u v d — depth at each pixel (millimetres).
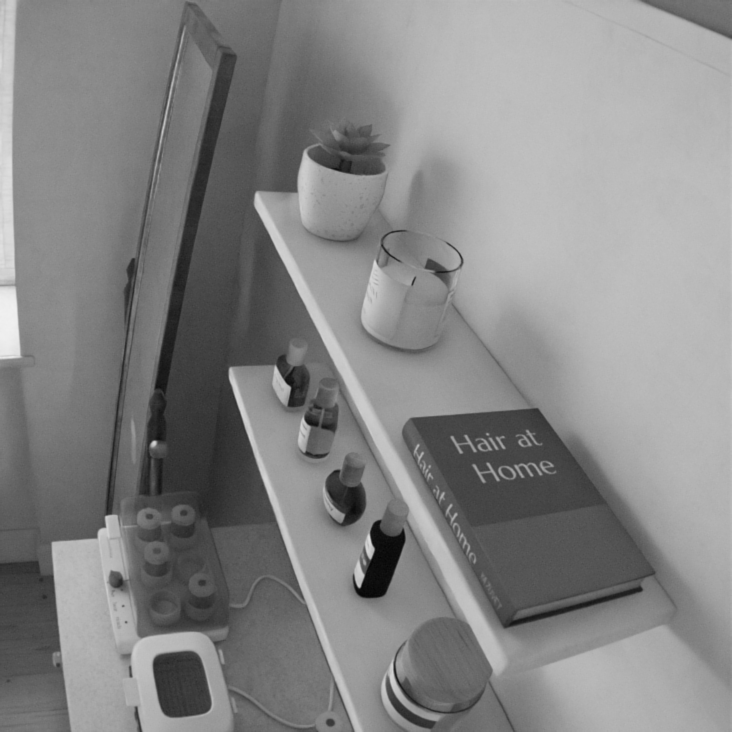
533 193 622
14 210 1346
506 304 670
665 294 485
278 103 1307
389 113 879
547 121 596
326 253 787
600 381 554
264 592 1192
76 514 1919
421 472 535
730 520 433
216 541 1258
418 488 522
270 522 1324
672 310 480
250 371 1045
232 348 1689
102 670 996
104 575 1102
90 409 1718
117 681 988
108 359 1649
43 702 1677
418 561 824
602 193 540
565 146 577
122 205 1431
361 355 644
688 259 463
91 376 1661
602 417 552
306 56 1158
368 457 952
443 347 684
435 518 501
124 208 1437
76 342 1589
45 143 1289
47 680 1733
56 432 1722
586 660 567
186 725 858
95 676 985
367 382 613
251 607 1161
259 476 1511
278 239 802
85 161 1343
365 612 749
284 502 855
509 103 646
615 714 530
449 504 492
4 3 1342
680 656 469
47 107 1247
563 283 591
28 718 1627
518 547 463
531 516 490
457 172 739
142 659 923
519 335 653
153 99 1318
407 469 536
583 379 573
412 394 613
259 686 1042
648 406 505
